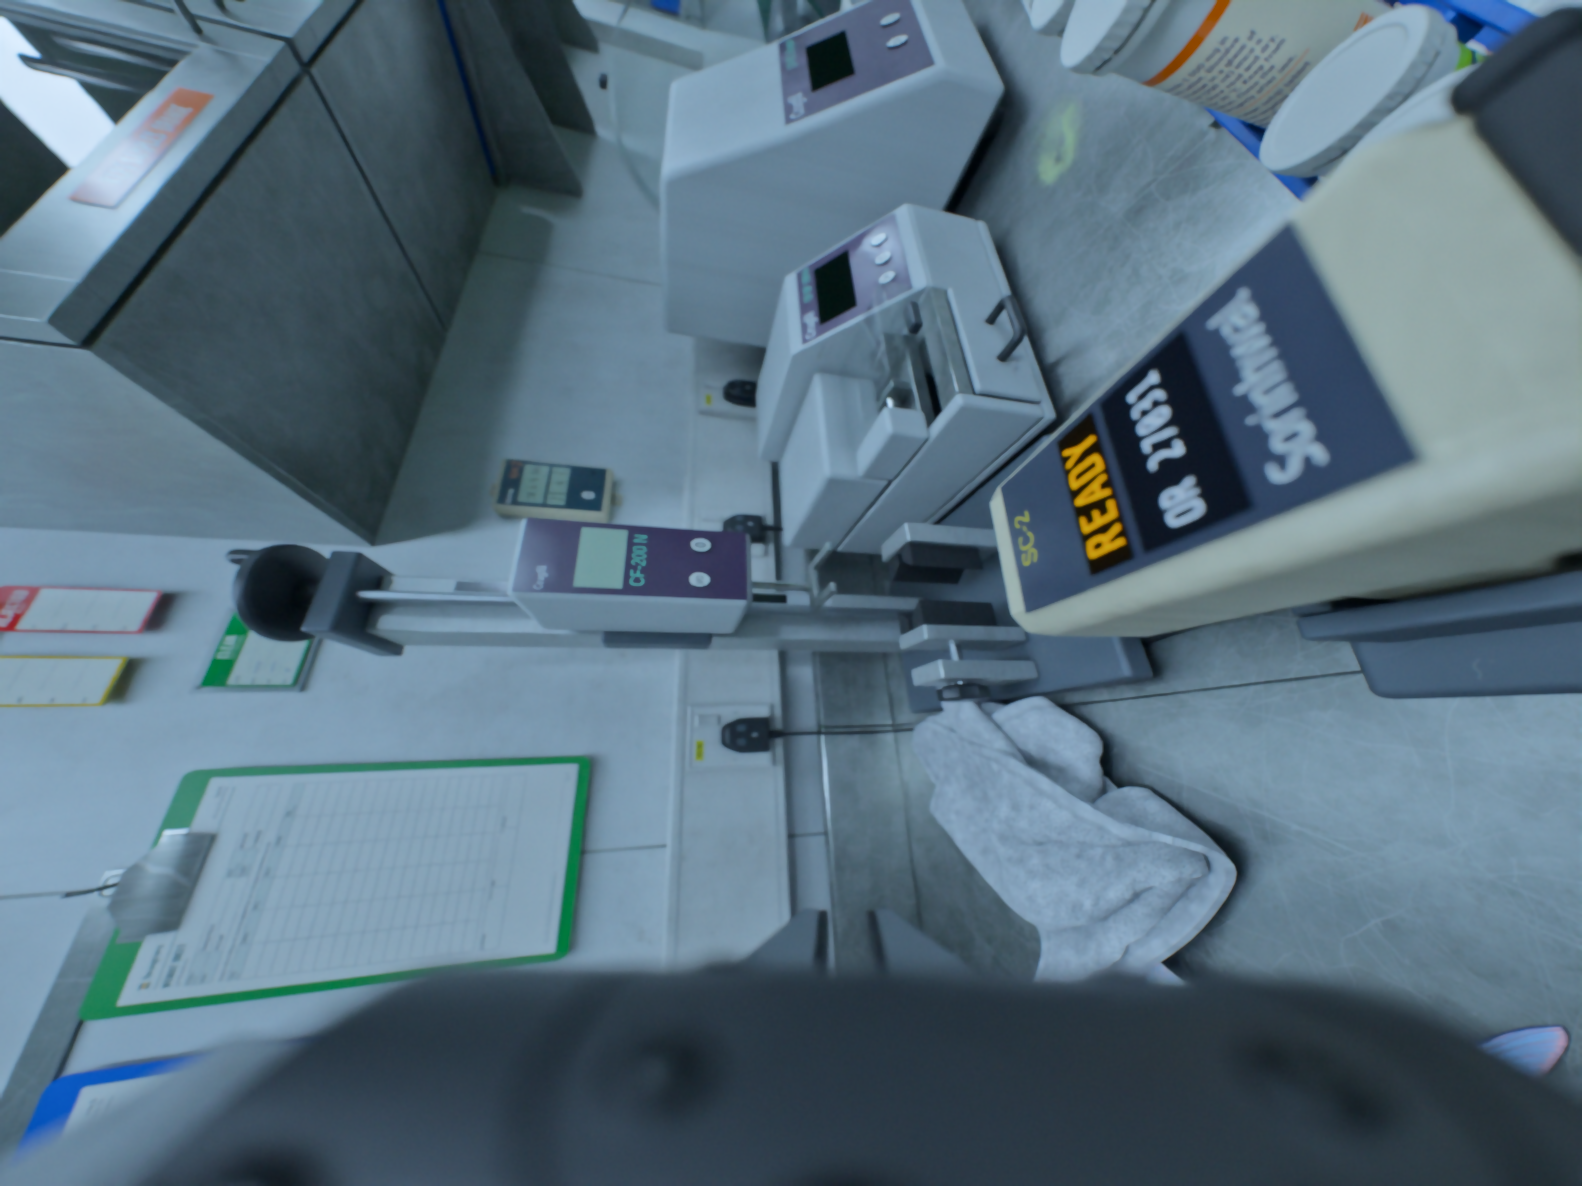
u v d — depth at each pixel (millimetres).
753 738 495
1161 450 84
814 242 524
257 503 458
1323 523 63
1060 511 112
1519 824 154
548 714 531
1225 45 132
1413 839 175
